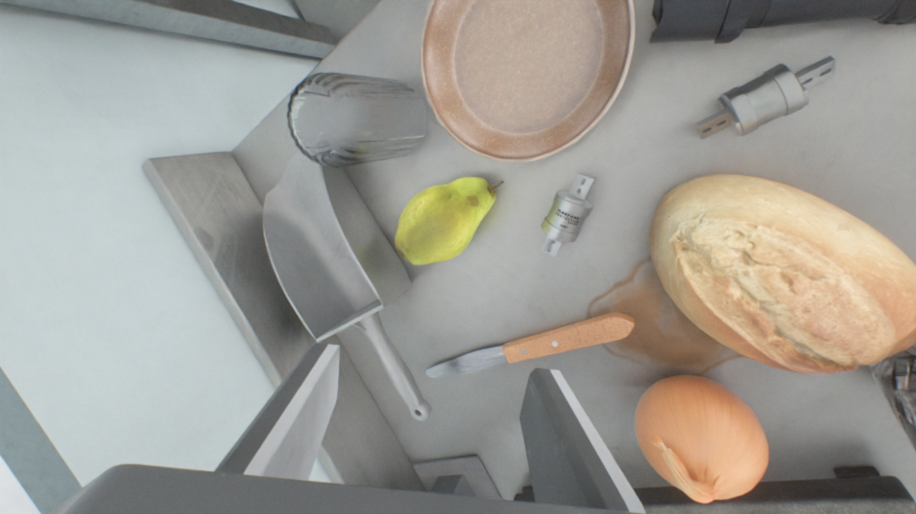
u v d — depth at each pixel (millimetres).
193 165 403
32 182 313
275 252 392
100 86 381
